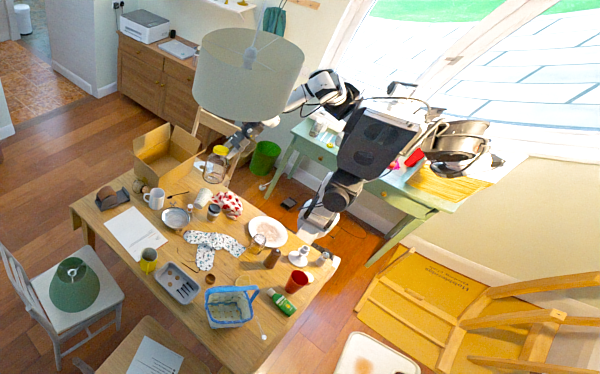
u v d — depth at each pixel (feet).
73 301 5.601
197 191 6.442
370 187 7.223
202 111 7.824
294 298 4.984
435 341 7.034
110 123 12.050
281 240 5.648
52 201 9.366
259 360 4.445
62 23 12.572
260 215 6.079
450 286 7.985
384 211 8.735
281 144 10.195
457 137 4.542
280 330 4.647
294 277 4.992
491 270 7.959
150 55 10.659
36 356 6.583
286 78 3.166
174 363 5.165
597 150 6.692
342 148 5.027
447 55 6.869
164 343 5.369
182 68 9.903
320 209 6.398
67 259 5.828
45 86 13.645
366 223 9.193
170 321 7.148
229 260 5.401
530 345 6.748
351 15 7.521
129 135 11.596
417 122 4.649
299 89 4.669
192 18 10.493
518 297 7.998
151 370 5.086
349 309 7.444
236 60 4.061
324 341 6.940
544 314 6.499
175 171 6.332
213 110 3.529
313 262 5.427
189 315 4.757
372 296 7.663
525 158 6.555
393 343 6.982
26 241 8.424
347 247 8.615
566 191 6.901
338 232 8.946
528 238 7.418
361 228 9.065
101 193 5.838
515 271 7.800
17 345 6.712
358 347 6.836
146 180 6.476
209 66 3.329
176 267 5.176
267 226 5.876
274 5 8.430
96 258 6.460
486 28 6.596
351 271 8.124
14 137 11.291
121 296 5.948
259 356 4.400
